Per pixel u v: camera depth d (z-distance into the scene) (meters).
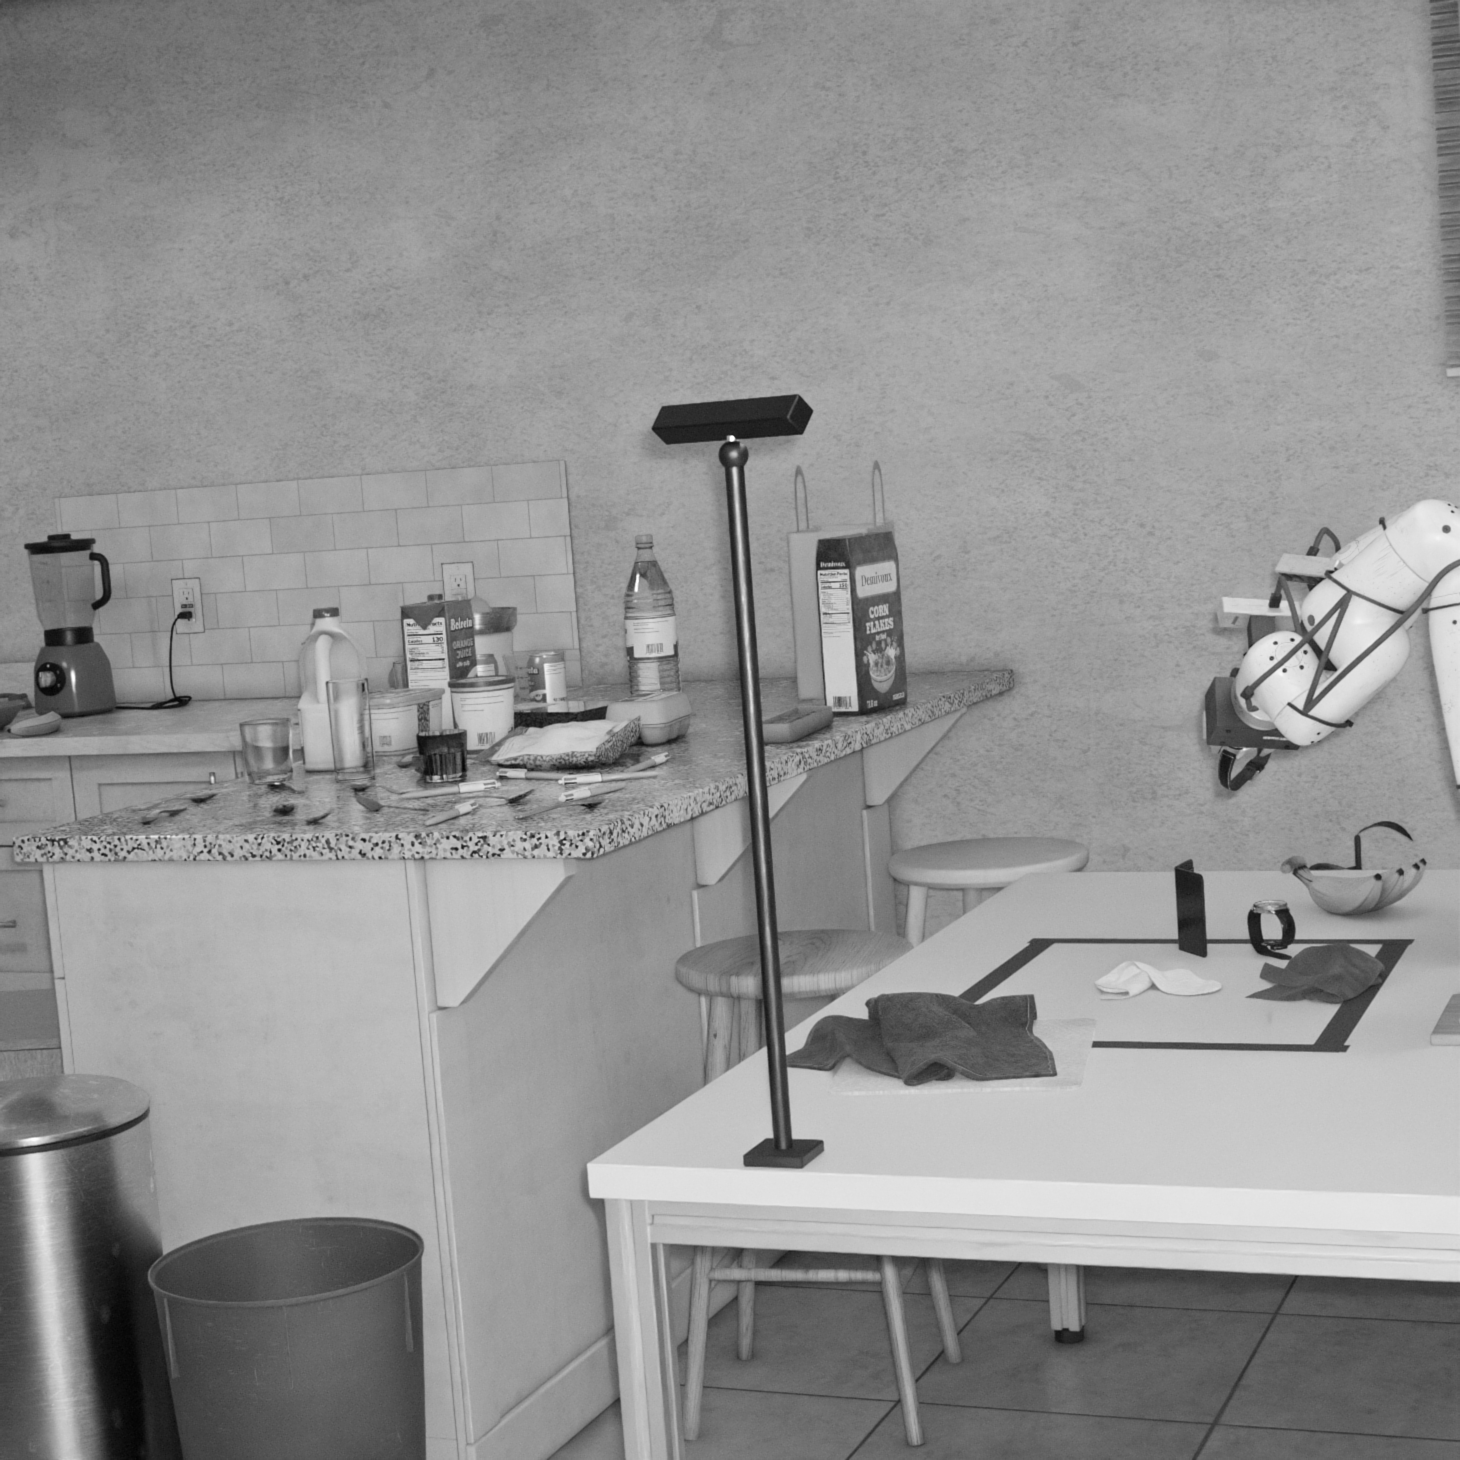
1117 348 4.800
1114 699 4.887
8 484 5.767
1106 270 4.789
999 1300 4.166
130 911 3.541
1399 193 4.575
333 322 5.407
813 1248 2.432
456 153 5.252
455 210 5.269
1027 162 4.818
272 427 5.494
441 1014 3.399
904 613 5.021
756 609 5.135
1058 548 4.891
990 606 4.955
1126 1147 2.417
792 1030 2.999
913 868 4.365
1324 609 2.773
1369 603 2.747
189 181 5.494
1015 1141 2.466
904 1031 2.820
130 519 5.653
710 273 5.081
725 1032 3.655
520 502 5.294
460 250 5.277
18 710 5.285
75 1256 3.292
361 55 5.304
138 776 5.007
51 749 5.039
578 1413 3.729
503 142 5.210
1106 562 4.860
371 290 5.364
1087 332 4.817
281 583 5.530
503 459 5.300
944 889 5.063
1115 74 4.736
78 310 5.640
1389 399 4.628
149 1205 3.397
